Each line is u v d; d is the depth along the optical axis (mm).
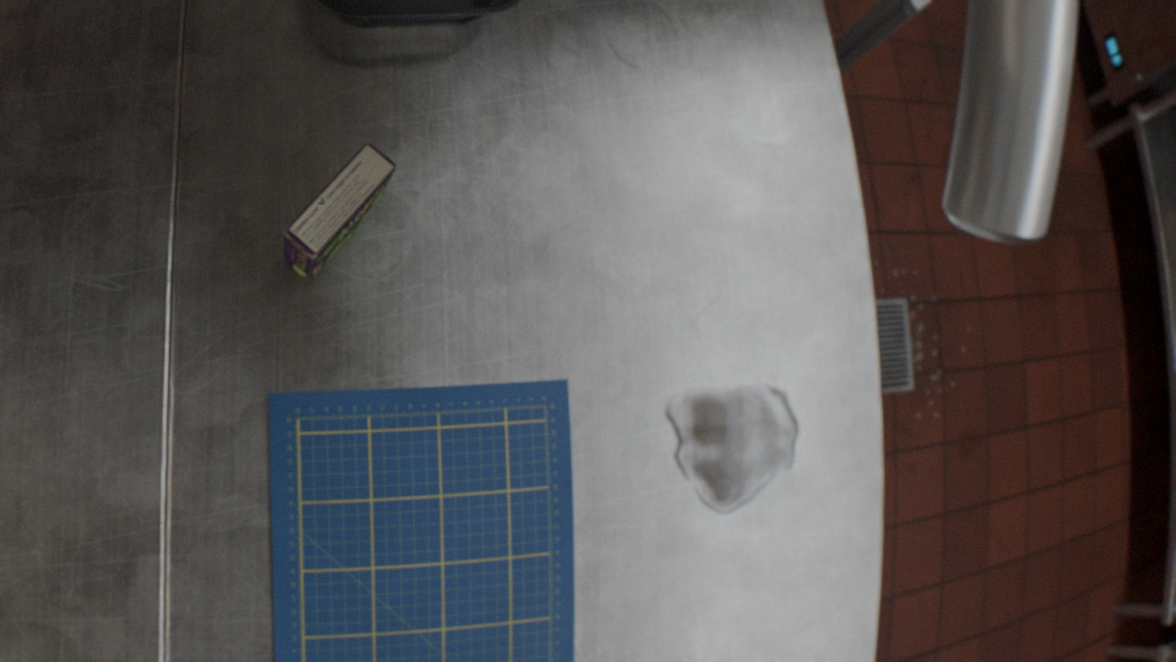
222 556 611
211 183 686
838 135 695
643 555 605
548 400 636
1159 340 1543
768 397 635
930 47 1768
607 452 628
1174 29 1284
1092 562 1395
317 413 636
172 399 643
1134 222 1639
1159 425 1477
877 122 1713
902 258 1626
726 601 591
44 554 611
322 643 590
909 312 1594
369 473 624
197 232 676
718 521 610
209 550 613
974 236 1637
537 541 608
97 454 631
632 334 651
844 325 649
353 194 607
